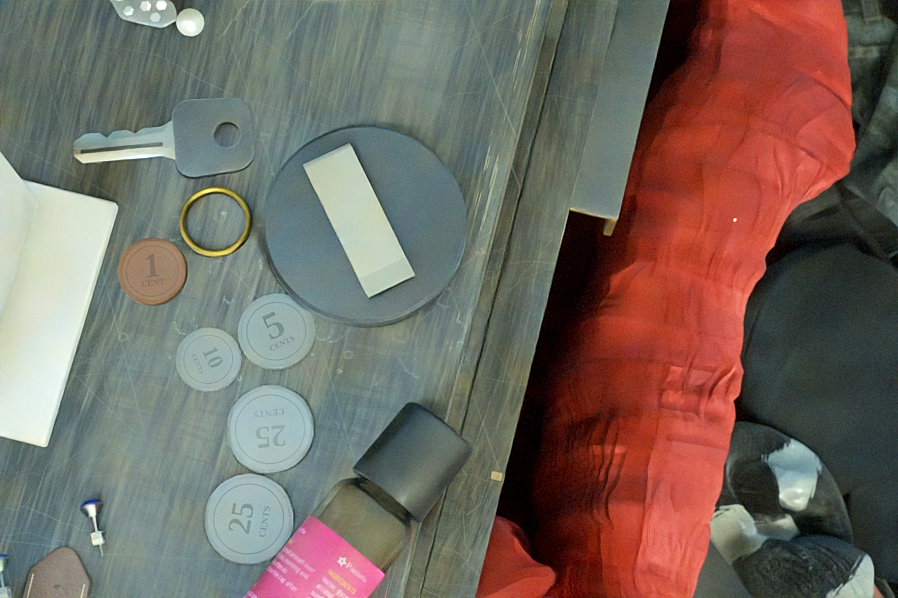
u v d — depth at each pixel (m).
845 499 1.299
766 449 1.260
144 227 0.518
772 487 1.233
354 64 0.529
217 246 0.517
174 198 0.520
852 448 1.282
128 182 0.520
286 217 0.507
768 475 1.237
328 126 0.525
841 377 1.292
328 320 0.507
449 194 0.509
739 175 0.816
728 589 1.353
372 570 0.479
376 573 0.480
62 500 0.501
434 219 0.507
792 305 1.305
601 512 0.788
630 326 0.819
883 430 1.285
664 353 0.808
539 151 0.576
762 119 0.824
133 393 0.508
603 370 0.816
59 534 0.500
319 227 0.507
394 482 0.480
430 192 0.509
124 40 0.529
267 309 0.511
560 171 0.575
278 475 0.504
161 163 0.522
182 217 0.514
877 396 1.290
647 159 0.842
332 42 0.530
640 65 0.604
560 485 0.831
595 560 0.789
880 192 1.304
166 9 0.529
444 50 0.530
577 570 0.798
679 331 0.813
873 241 1.356
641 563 0.777
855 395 1.290
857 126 1.415
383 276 0.501
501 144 0.524
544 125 0.578
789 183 0.815
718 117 0.830
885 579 1.287
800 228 1.357
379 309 0.502
